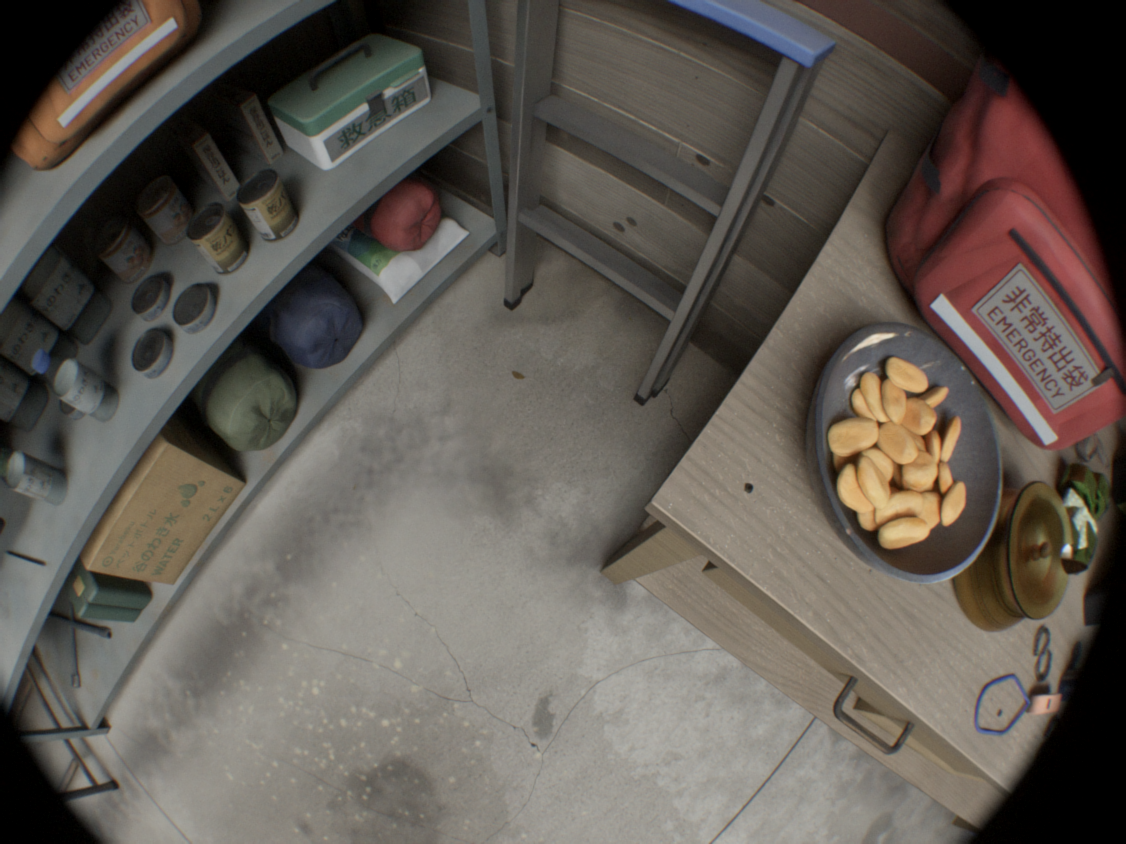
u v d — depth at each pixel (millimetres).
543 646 1072
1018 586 252
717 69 617
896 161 463
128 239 720
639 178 936
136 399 718
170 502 874
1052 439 283
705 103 684
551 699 1036
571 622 1086
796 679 865
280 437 1098
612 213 1083
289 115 735
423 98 870
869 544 302
